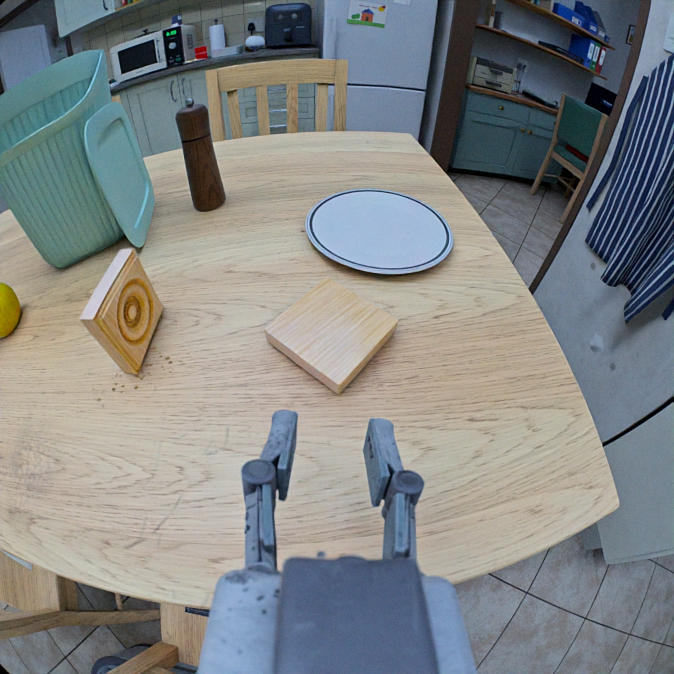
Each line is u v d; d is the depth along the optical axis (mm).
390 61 1312
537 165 2090
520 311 347
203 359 294
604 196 644
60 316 318
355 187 496
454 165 2096
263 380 284
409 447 252
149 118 1433
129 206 364
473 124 1823
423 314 337
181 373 283
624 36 1139
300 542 204
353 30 1147
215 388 276
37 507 179
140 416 253
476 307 347
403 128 1672
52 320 314
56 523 176
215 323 320
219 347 303
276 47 1386
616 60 1401
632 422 613
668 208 422
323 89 751
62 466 211
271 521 102
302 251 391
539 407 274
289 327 292
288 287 353
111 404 257
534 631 578
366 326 296
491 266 392
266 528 99
